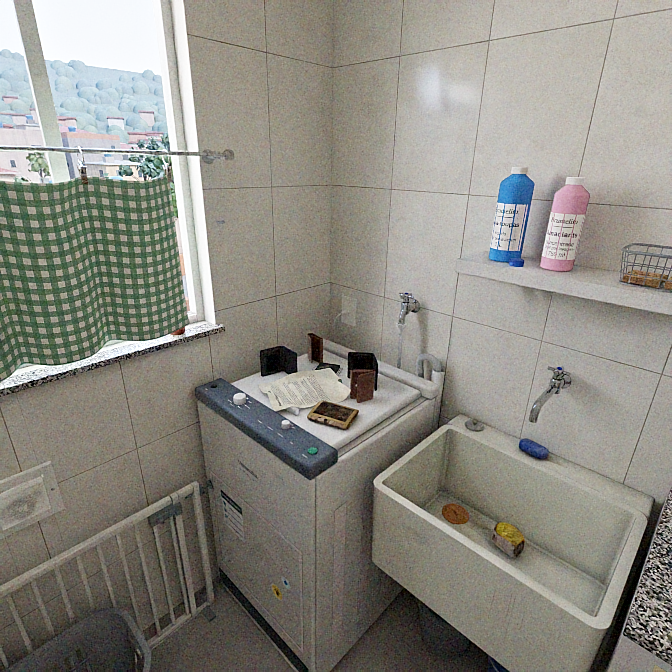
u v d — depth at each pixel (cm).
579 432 127.1
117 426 132.6
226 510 152.7
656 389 110.4
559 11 103.3
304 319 179.5
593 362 119.2
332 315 189.1
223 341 152.6
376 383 144.4
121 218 109.6
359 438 125.7
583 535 122.3
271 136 143.3
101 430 129.3
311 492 110.1
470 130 125.6
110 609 134.7
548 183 115.0
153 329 126.8
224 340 152.8
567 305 119.9
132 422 135.9
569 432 129.2
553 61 106.8
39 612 131.4
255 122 137.5
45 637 135.1
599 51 100.0
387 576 161.4
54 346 108.8
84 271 108.9
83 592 140.4
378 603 163.0
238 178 138.8
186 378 145.8
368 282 169.2
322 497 114.2
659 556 93.2
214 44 121.4
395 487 127.8
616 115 101.0
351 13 142.5
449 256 141.3
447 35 122.9
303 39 141.7
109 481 135.9
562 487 123.0
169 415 145.1
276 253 158.8
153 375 136.6
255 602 157.2
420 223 145.6
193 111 122.9
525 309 128.5
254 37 129.4
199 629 164.5
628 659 82.8
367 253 165.5
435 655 157.5
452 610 110.8
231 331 153.9
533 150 115.3
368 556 144.5
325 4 144.0
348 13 143.3
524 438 136.2
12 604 115.9
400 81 136.8
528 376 133.5
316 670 141.3
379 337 173.0
